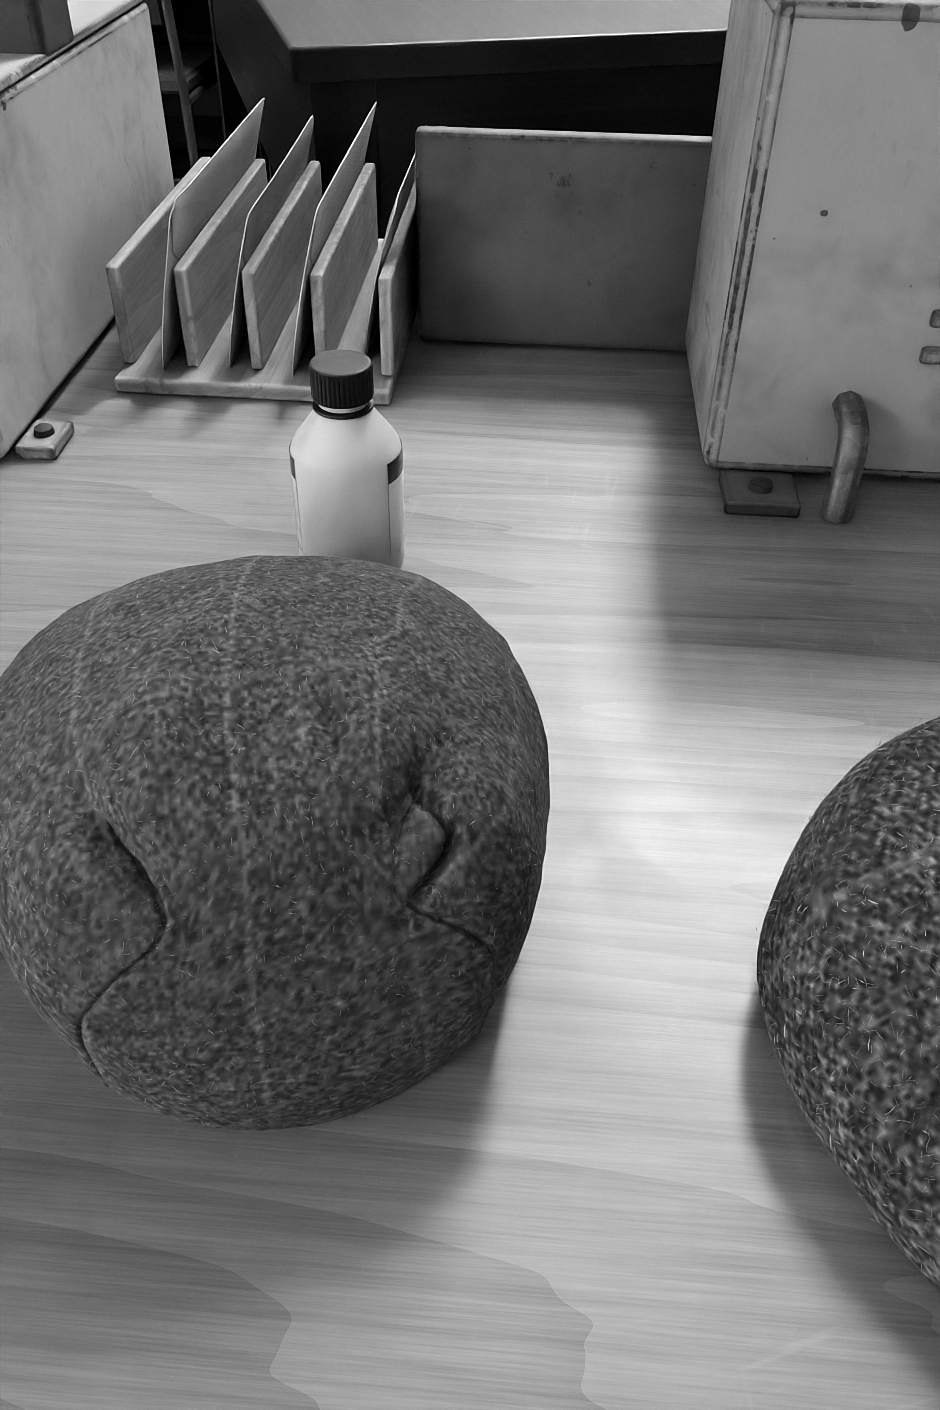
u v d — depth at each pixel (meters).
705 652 0.526
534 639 0.531
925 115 0.516
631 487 0.637
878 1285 0.314
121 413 0.696
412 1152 0.341
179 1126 0.346
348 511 0.527
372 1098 0.339
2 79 0.612
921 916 0.323
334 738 0.317
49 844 0.305
